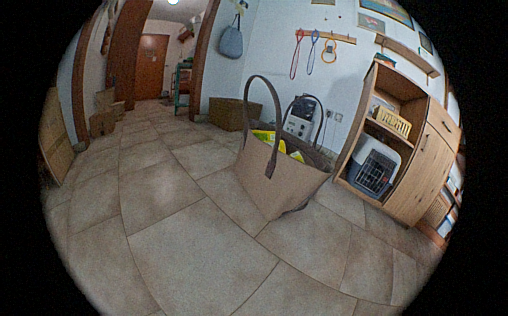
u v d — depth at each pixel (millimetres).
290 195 328
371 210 477
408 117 337
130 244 190
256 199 428
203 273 210
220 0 541
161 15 1289
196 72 934
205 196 434
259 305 159
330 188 616
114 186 317
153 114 1305
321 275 225
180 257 227
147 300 90
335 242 325
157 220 293
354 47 527
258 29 978
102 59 460
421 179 232
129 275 118
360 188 520
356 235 344
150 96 2829
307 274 233
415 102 241
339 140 917
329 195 560
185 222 323
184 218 333
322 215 439
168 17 1511
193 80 996
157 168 493
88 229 122
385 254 224
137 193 344
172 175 483
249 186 450
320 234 358
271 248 306
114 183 328
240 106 1007
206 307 135
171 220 312
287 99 1118
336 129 909
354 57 574
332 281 200
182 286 163
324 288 186
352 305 105
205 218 355
